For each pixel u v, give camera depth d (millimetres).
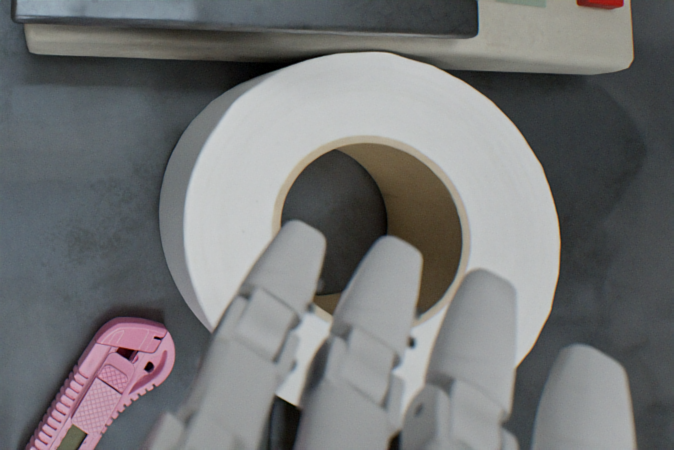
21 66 294
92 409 262
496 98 288
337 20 227
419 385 224
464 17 226
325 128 235
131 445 276
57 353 280
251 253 230
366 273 126
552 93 288
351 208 284
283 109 235
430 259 246
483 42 239
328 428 97
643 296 278
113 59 294
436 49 240
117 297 282
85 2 229
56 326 282
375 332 114
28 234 286
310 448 95
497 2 243
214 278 230
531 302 227
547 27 248
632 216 281
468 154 233
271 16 227
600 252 280
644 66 288
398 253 128
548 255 229
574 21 252
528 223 229
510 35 243
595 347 276
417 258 128
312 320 227
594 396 109
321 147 234
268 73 263
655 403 273
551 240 229
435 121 235
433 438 101
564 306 278
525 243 229
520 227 230
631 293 278
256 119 235
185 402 96
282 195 233
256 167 234
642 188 283
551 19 249
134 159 289
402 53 243
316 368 111
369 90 236
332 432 96
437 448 100
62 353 280
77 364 280
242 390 98
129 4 229
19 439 277
